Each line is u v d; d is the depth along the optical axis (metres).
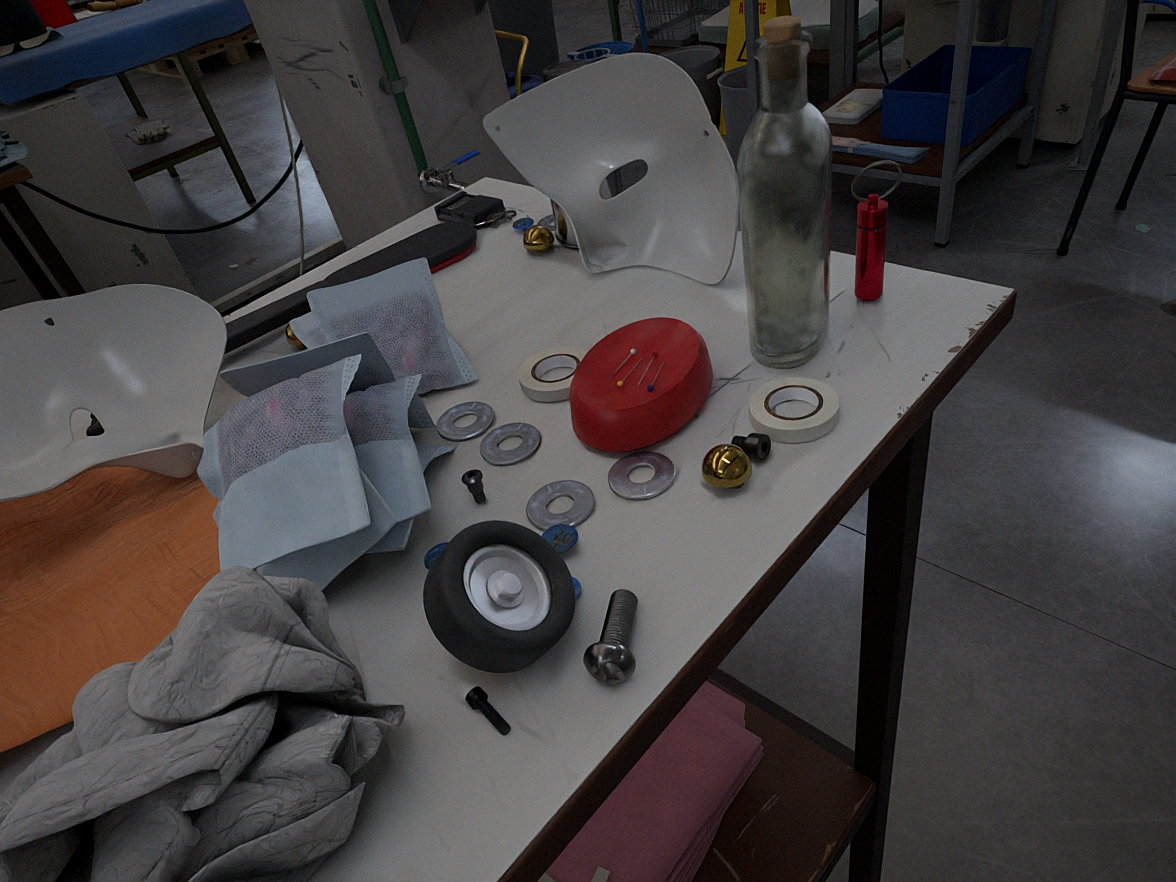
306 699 0.314
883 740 0.773
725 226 0.528
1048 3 2.275
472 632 0.303
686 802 0.760
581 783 0.293
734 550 0.365
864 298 0.497
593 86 0.537
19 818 0.222
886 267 0.529
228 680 0.279
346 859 0.286
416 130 1.545
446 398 0.497
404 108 1.509
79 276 2.024
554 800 0.289
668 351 0.459
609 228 0.573
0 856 0.217
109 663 0.371
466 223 0.664
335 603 0.381
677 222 0.561
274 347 0.584
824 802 0.817
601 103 0.543
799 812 0.814
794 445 0.412
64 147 1.914
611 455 0.430
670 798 0.766
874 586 0.646
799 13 3.313
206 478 0.374
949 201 2.193
